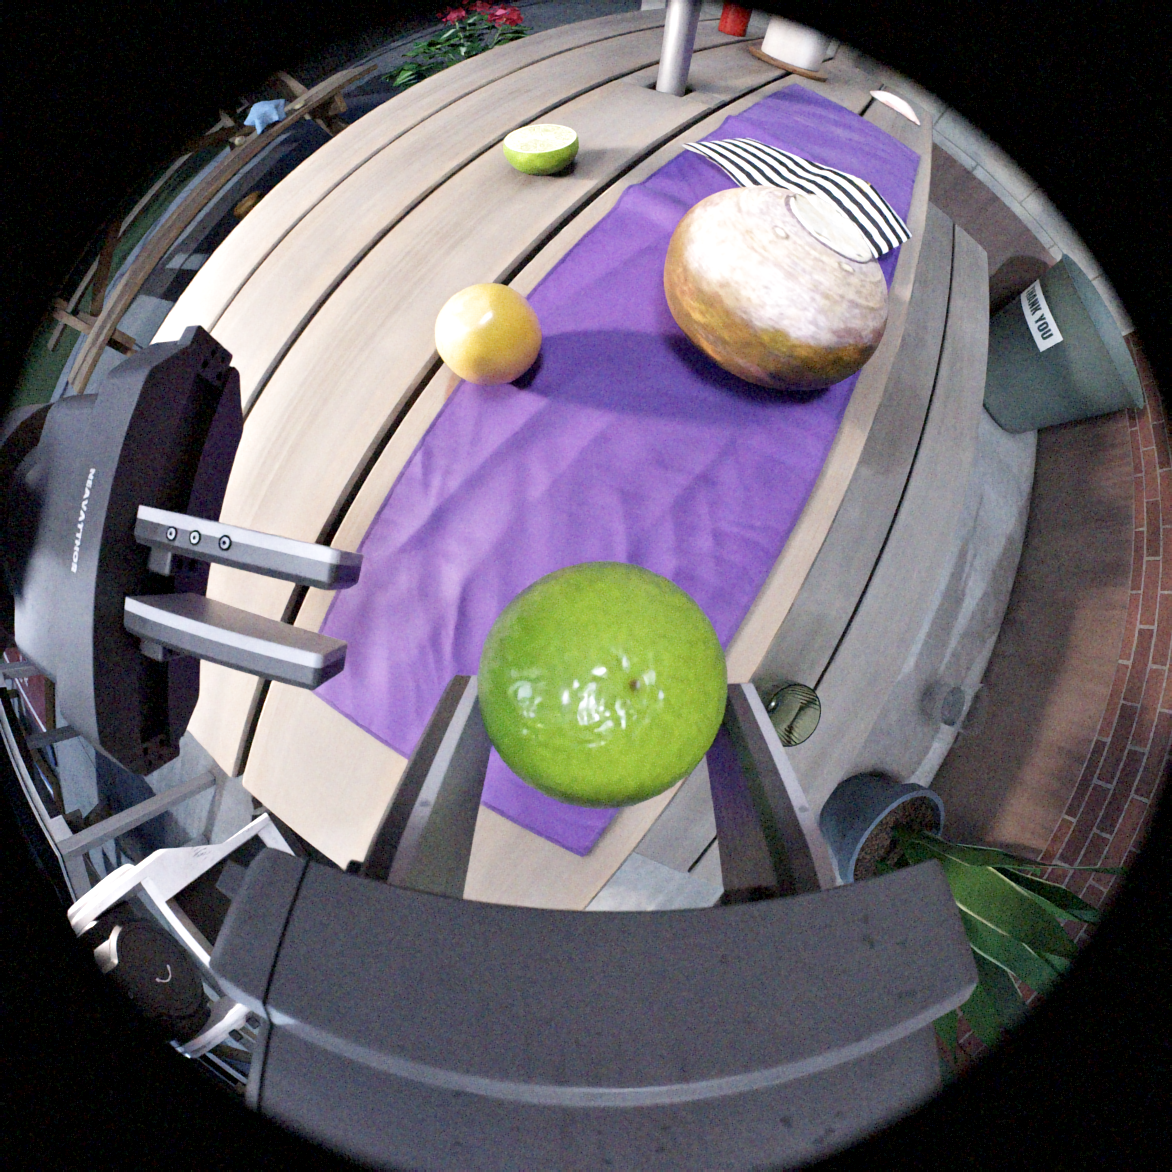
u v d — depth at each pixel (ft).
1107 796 1.170
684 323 0.745
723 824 0.273
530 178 0.878
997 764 2.607
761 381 0.771
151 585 0.264
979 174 1.443
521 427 0.880
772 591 0.889
